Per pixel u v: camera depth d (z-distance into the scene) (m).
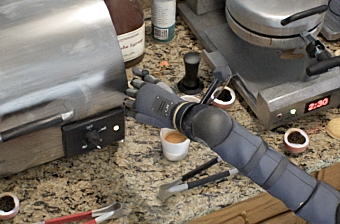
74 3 1.697
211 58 1.988
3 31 1.645
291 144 1.855
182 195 1.798
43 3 1.687
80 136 1.763
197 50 2.103
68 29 1.676
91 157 1.863
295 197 1.539
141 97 1.646
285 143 1.859
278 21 1.853
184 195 1.798
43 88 1.663
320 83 1.909
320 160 1.871
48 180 1.818
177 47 2.108
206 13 2.143
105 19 1.701
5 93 1.636
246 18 1.874
